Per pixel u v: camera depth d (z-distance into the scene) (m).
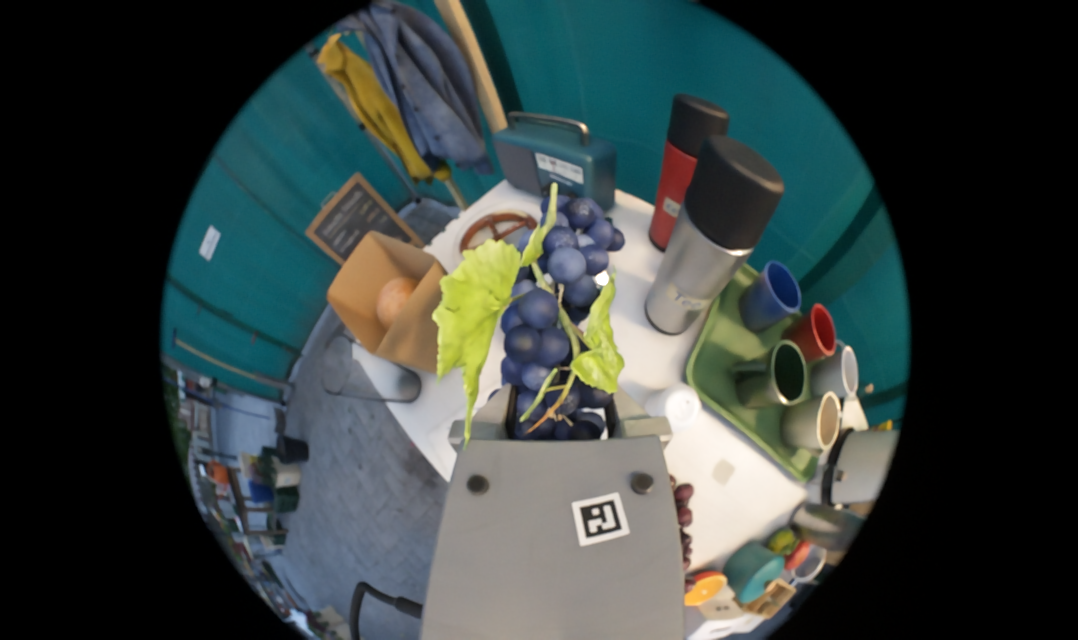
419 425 0.347
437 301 0.276
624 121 0.391
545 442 0.070
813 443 0.139
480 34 0.217
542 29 0.189
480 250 0.070
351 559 0.906
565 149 0.282
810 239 0.229
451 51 0.205
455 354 0.069
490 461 0.066
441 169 0.719
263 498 0.730
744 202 0.094
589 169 0.284
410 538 0.946
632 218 0.390
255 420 1.653
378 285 0.374
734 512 0.207
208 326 0.485
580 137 0.289
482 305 0.077
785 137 0.119
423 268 0.329
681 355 0.304
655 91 0.259
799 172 0.152
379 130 0.485
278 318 1.199
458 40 0.185
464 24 0.138
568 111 0.435
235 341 0.816
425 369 0.317
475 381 0.075
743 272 0.306
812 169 0.116
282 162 0.584
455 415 0.337
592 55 0.233
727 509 0.213
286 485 1.019
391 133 0.506
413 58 0.197
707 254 0.154
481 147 0.476
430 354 0.311
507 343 0.087
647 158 0.451
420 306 0.254
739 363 0.224
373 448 1.159
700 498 0.234
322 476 1.166
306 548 0.949
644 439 0.066
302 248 1.146
